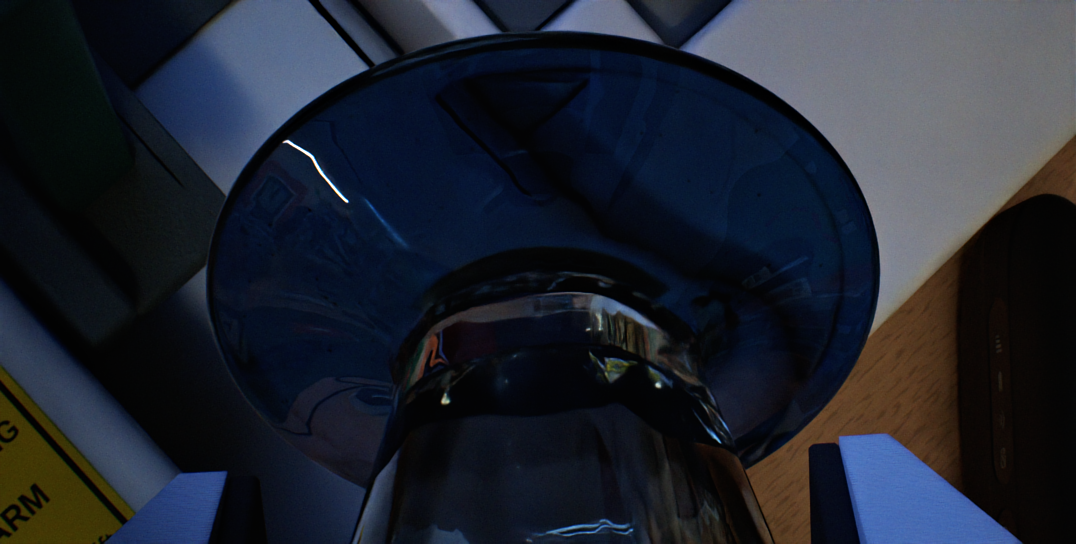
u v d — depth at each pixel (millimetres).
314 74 478
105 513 398
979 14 489
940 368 568
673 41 485
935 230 479
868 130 479
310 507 462
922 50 485
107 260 420
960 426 566
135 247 422
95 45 468
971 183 482
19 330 402
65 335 418
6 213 408
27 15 365
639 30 472
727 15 477
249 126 473
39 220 409
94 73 396
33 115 390
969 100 486
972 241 575
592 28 470
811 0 482
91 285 409
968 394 555
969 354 555
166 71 471
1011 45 490
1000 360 538
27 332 402
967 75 486
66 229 411
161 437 458
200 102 472
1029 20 492
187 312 464
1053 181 583
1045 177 583
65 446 399
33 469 397
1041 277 521
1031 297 524
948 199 481
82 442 400
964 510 168
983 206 482
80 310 408
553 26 469
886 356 565
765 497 552
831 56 480
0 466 396
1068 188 583
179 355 462
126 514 399
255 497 176
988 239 549
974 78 487
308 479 463
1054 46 492
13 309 403
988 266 547
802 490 554
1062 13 494
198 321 464
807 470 556
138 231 423
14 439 397
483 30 465
